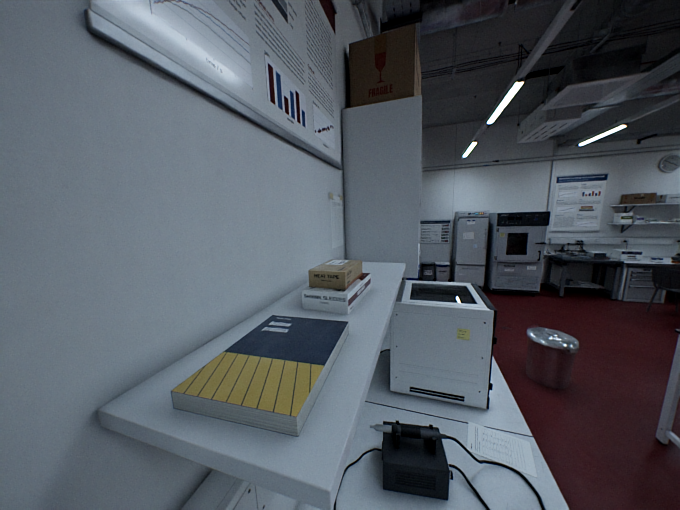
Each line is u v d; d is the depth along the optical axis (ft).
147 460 1.081
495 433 3.205
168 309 1.155
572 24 8.862
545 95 14.332
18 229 0.718
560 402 7.441
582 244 16.459
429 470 2.432
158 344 1.115
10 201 0.703
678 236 15.587
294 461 0.674
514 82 7.733
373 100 3.478
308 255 2.583
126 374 0.995
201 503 1.240
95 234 0.889
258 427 0.786
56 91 0.786
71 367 0.836
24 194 0.728
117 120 0.944
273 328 1.333
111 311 0.941
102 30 0.865
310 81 2.505
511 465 2.795
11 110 0.701
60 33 0.791
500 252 16.382
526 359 8.773
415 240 3.460
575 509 4.782
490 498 2.485
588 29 9.137
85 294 0.867
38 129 0.751
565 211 17.176
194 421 0.820
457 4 6.887
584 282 16.615
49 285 0.782
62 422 0.818
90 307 0.881
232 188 1.526
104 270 0.917
